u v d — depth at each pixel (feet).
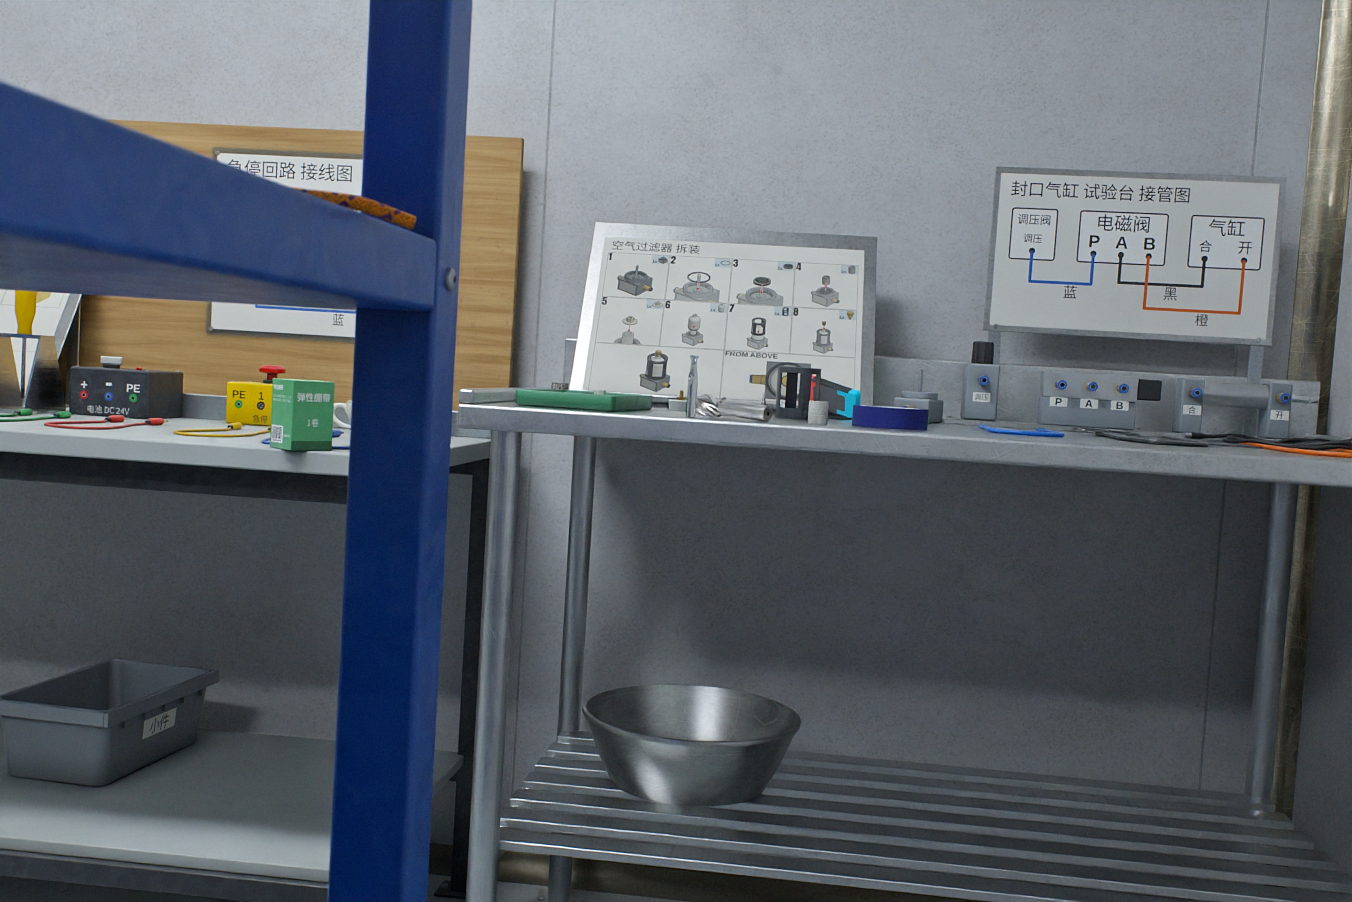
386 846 1.815
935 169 7.099
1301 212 6.892
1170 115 6.943
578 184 7.331
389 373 1.779
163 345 7.458
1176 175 6.686
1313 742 6.679
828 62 7.136
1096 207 6.739
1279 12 6.855
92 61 7.625
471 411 5.116
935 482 7.185
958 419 6.545
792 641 7.323
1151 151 6.964
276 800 6.293
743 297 6.735
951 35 7.053
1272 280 6.658
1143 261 6.725
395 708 1.803
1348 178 6.720
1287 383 6.389
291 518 7.629
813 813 6.035
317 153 7.295
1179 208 6.692
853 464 7.233
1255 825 6.317
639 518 7.389
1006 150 7.050
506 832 5.496
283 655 7.679
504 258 7.202
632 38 7.253
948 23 7.051
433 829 7.626
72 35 7.631
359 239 1.469
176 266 1.086
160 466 5.444
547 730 7.516
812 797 6.296
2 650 7.883
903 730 7.277
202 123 7.368
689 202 7.263
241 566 7.680
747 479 7.306
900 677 7.263
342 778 1.817
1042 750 7.193
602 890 7.411
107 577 7.781
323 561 7.620
